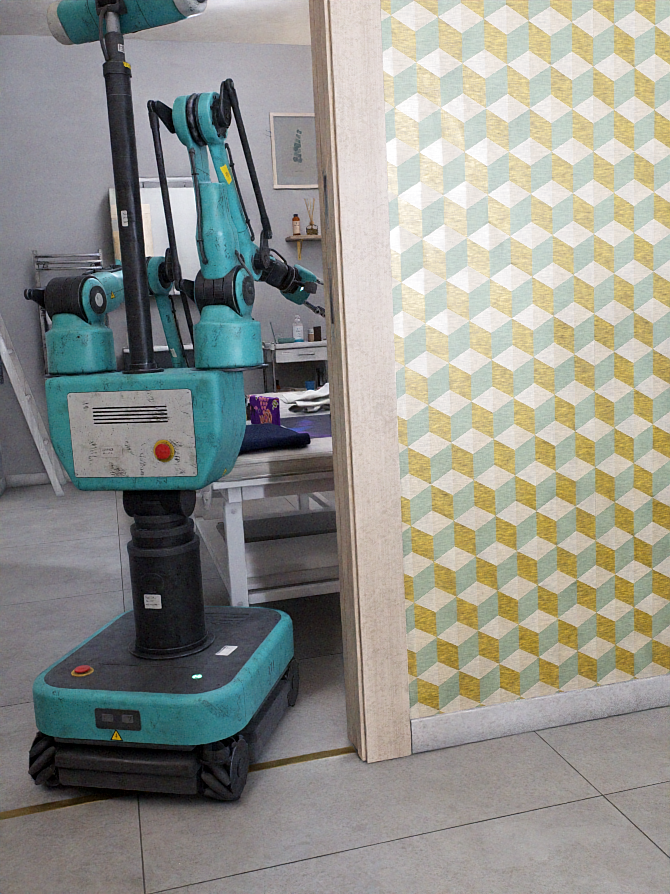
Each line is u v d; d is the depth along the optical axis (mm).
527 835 1593
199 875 1528
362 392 1759
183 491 1888
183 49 5406
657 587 2028
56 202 5326
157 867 1557
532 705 1968
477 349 1829
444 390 1821
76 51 5246
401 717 1879
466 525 1876
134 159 1783
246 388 5789
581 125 1825
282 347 5408
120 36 1749
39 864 1585
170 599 1887
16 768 1937
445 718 1913
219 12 4938
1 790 1848
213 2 4781
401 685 1869
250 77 5535
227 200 1802
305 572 2591
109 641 2017
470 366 1830
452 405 1830
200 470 1780
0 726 2148
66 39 1846
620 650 2024
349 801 1734
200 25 5136
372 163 1703
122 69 1746
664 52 1853
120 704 1715
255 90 5553
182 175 5502
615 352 1917
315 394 3137
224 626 2075
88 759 1751
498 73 1762
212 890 1486
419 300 1780
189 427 1769
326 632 2667
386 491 1801
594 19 1801
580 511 1947
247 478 2301
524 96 1783
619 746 1895
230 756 1716
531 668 1966
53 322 1899
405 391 1798
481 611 1913
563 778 1778
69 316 1881
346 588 1884
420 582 1864
